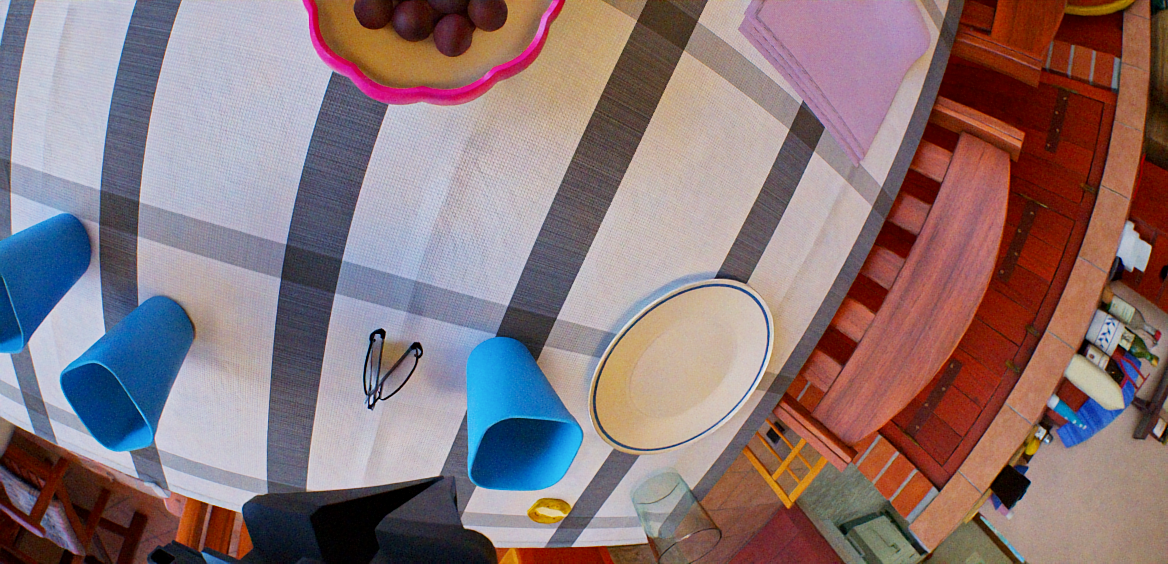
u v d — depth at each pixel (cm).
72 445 21.3
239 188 20.8
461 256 27.8
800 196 34.6
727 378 41.2
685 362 38.2
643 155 28.5
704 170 30.5
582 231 29.8
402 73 19.8
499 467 26.4
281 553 9.0
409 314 28.5
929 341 38.3
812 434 45.6
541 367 34.1
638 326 33.6
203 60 16.4
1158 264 44.3
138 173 17.3
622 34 24.1
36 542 87.0
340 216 24.0
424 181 24.8
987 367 74.0
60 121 12.6
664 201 30.6
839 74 29.5
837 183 35.3
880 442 94.8
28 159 12.0
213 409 26.2
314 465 31.7
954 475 71.5
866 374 43.7
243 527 48.4
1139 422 53.5
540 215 28.3
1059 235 59.4
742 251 35.2
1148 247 45.7
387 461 33.8
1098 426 60.3
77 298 17.9
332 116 21.1
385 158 23.4
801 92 29.6
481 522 41.4
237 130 19.2
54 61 10.5
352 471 33.2
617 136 27.3
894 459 89.7
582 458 41.0
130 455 24.5
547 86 24.4
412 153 23.8
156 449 25.5
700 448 46.8
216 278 22.5
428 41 20.5
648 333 34.7
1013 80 69.9
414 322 28.9
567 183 27.8
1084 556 57.5
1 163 10.3
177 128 17.5
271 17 17.0
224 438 27.6
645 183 29.5
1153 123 37.6
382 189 24.2
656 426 40.9
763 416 48.3
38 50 9.2
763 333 39.0
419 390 31.6
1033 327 64.1
